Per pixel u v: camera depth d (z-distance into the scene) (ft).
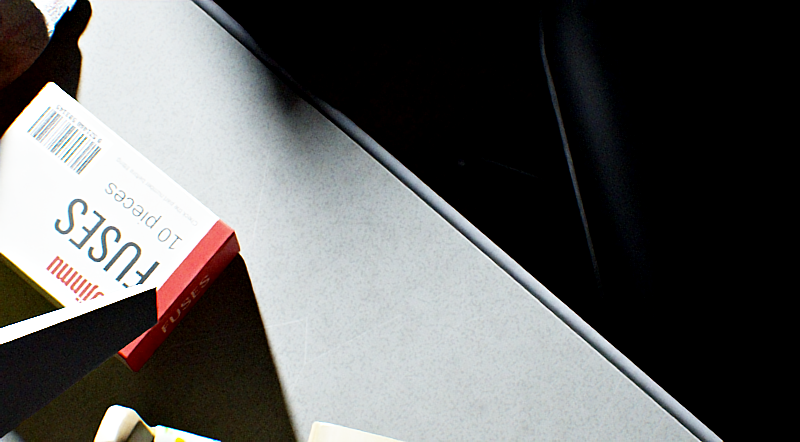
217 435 2.489
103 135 2.499
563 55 3.730
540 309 2.519
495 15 5.226
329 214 2.555
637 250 3.602
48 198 2.481
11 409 1.359
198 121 2.589
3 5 2.536
